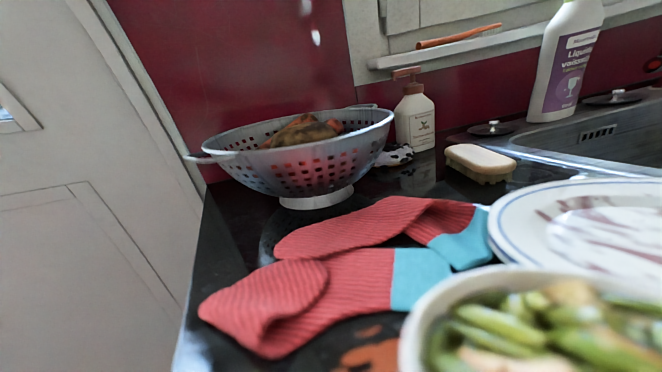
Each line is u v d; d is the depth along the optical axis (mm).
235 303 225
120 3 434
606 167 374
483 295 152
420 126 530
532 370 111
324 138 384
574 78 555
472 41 555
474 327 141
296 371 190
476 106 663
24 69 467
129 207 589
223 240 358
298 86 540
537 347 123
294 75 530
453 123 667
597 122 579
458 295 154
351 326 213
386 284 239
